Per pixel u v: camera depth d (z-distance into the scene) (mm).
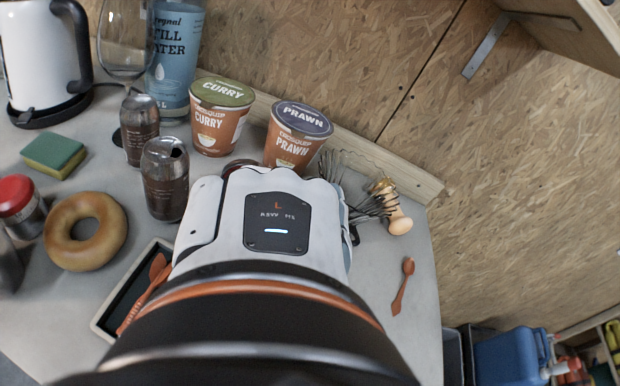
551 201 426
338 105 437
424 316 322
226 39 391
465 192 487
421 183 482
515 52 277
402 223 384
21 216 166
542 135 346
